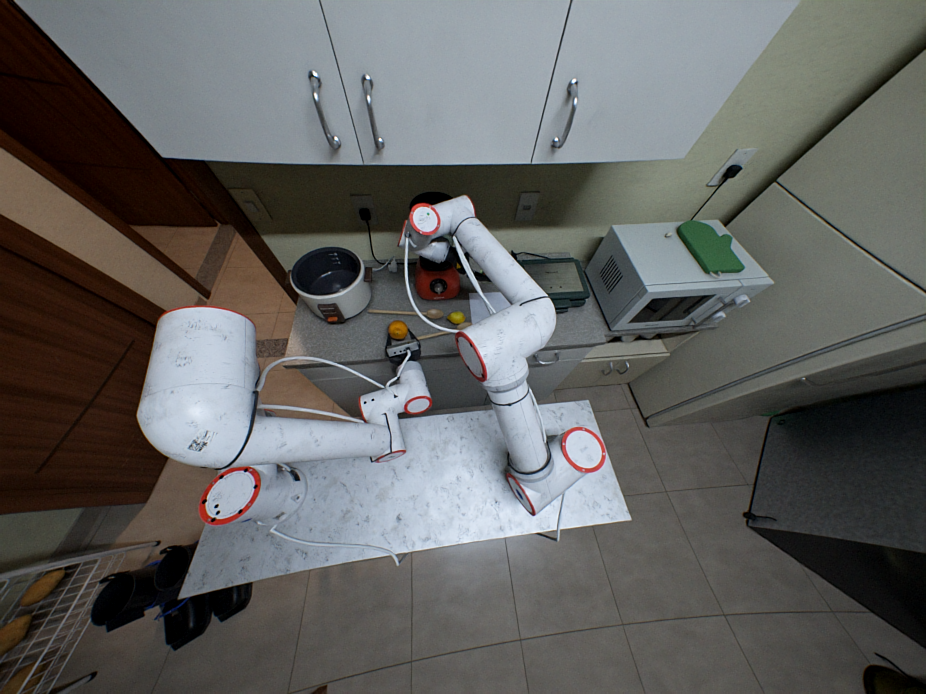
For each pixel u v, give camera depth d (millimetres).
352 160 638
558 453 739
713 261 1028
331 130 587
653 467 1703
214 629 1292
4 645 1165
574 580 1418
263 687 1219
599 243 1353
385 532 803
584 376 1652
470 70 532
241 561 762
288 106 551
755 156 1082
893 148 871
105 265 1563
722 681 1304
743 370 1223
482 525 822
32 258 1200
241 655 1257
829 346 991
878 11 825
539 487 679
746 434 1837
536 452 656
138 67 506
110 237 1599
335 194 1009
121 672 1244
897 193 862
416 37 491
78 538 1416
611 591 1408
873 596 1377
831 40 848
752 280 1021
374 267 1246
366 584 1370
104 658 1262
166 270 1863
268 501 698
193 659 1254
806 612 1439
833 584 1499
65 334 1234
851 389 1297
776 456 1679
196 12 461
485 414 987
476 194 1065
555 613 1356
